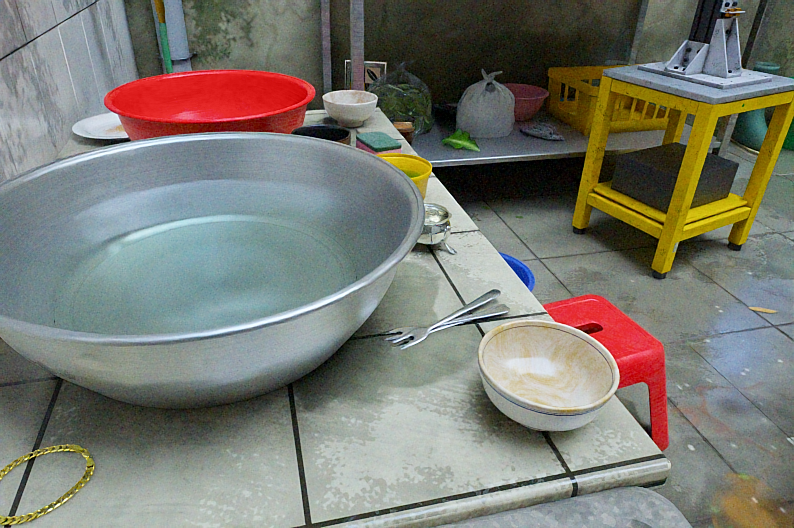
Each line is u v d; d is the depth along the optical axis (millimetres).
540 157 1723
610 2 2172
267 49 1965
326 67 1993
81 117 1200
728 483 944
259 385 464
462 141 1758
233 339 396
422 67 2124
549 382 506
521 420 446
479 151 1722
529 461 449
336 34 1994
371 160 660
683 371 1184
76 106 1173
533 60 2213
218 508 407
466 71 2172
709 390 1136
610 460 452
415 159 900
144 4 1812
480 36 2118
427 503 414
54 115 1033
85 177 649
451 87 2188
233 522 398
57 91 1064
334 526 397
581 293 1431
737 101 1301
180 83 1069
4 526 391
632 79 1417
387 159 906
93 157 654
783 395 1126
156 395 434
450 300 641
